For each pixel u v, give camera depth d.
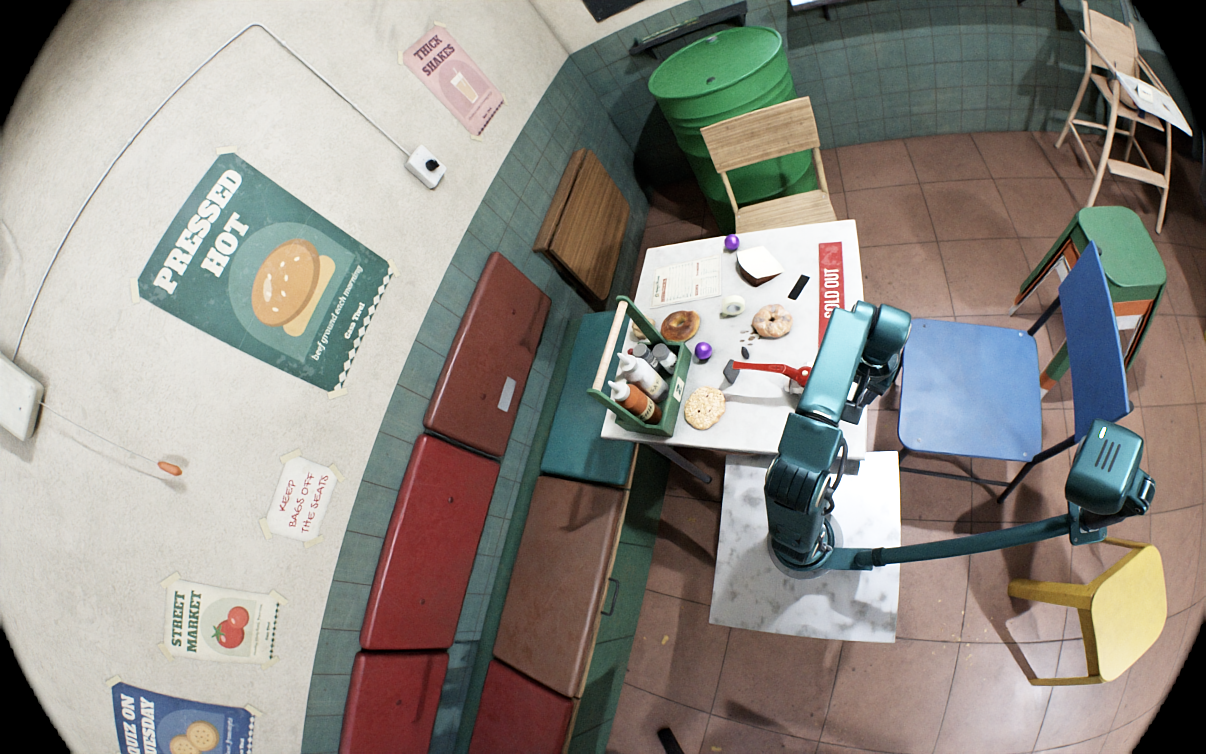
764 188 1.589
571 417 1.473
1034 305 1.065
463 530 1.233
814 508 0.377
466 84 1.275
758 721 1.056
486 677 1.171
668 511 1.597
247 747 0.570
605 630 1.199
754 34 1.284
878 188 1.662
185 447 0.629
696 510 1.537
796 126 1.130
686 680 1.249
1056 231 1.061
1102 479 0.191
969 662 0.787
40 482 0.303
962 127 1.450
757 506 0.796
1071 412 0.869
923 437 0.841
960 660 0.808
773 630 0.667
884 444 1.252
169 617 0.523
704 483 1.569
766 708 1.067
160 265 0.571
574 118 1.841
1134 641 0.270
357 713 0.835
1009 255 1.182
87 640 0.309
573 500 1.312
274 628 0.742
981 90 1.217
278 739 0.655
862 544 0.651
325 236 0.916
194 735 0.460
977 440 0.757
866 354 0.421
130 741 0.280
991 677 0.717
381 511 1.052
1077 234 0.635
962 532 0.983
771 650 1.158
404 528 1.056
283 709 0.699
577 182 1.704
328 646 0.857
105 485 0.455
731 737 1.069
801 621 0.648
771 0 1.291
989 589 0.853
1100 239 0.555
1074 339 0.525
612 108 2.078
